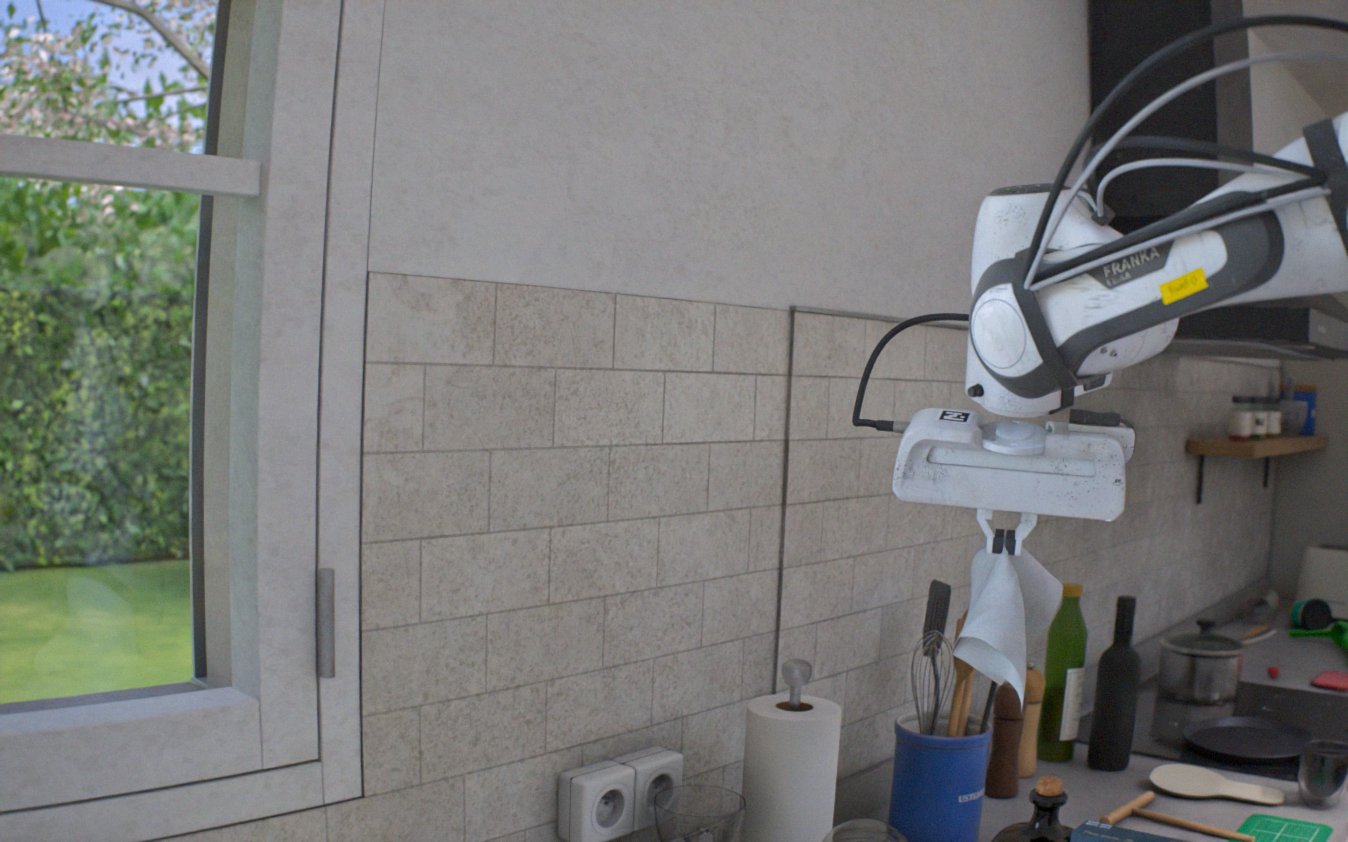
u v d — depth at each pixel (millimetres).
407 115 986
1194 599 2614
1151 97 1923
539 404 1113
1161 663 2146
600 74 1146
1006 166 1776
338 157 940
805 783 1204
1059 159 1922
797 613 1424
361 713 987
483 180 1051
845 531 1487
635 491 1214
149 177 832
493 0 1043
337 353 954
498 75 1054
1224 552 2780
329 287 944
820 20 1405
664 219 1225
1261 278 662
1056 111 1909
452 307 1032
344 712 975
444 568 1043
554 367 1124
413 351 1005
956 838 1393
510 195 1075
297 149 911
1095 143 2002
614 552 1197
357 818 984
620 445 1194
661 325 1227
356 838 984
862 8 1470
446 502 1041
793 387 1389
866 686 1551
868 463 1516
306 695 947
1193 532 2562
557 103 1108
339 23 934
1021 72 1808
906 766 1415
